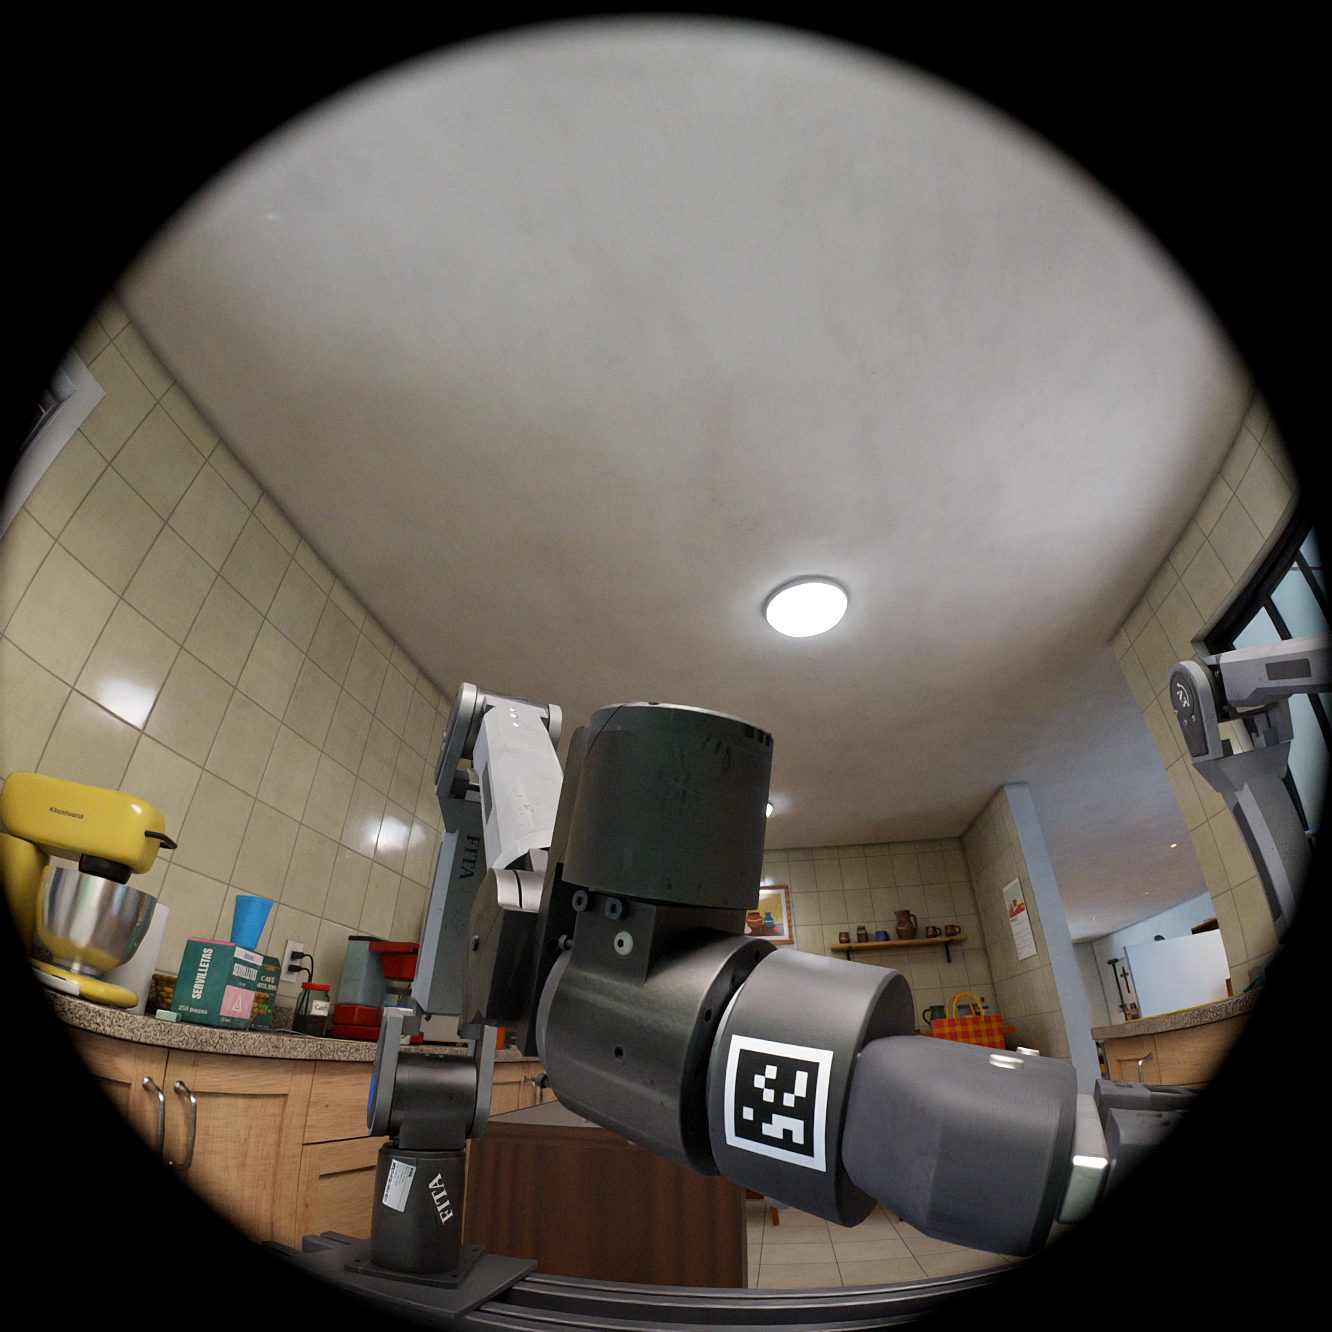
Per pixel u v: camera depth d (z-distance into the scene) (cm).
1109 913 778.0
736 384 145.4
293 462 163.1
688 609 220.3
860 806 392.4
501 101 93.3
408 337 133.8
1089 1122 9.2
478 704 45.3
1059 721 292.9
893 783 359.4
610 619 225.5
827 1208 10.4
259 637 166.5
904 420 152.6
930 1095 8.1
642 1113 12.8
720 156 102.7
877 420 153.0
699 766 15.7
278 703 172.1
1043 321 126.7
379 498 175.7
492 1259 38.8
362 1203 106.7
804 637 234.6
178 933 128.8
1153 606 202.4
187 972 94.3
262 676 166.6
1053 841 468.8
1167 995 389.1
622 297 127.2
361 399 147.3
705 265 121.1
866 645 238.9
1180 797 194.3
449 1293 31.0
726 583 208.1
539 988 18.6
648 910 14.7
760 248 117.7
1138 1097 10.9
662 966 14.3
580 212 111.8
